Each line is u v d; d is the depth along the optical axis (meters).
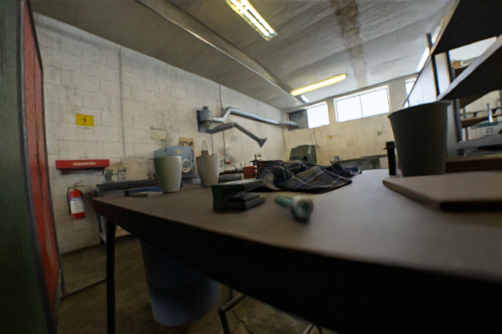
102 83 2.388
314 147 6.212
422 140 0.235
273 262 0.096
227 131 4.597
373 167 5.394
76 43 2.132
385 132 5.114
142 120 2.866
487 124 0.904
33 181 0.677
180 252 0.162
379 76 4.601
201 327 0.861
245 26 2.600
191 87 3.738
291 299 0.090
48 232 0.888
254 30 2.709
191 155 2.981
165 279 0.871
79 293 1.164
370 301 0.067
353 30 2.826
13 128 0.417
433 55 1.120
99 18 2.066
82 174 2.156
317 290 0.081
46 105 1.886
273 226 0.121
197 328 0.855
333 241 0.086
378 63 3.939
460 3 0.700
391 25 2.724
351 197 0.183
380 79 4.799
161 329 0.853
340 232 0.096
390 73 4.455
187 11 2.210
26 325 0.307
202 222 0.148
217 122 4.149
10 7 0.404
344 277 0.073
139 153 2.802
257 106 5.829
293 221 0.127
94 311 0.985
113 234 0.532
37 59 0.937
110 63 2.477
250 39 2.925
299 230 0.108
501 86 0.880
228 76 4.114
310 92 5.514
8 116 0.376
